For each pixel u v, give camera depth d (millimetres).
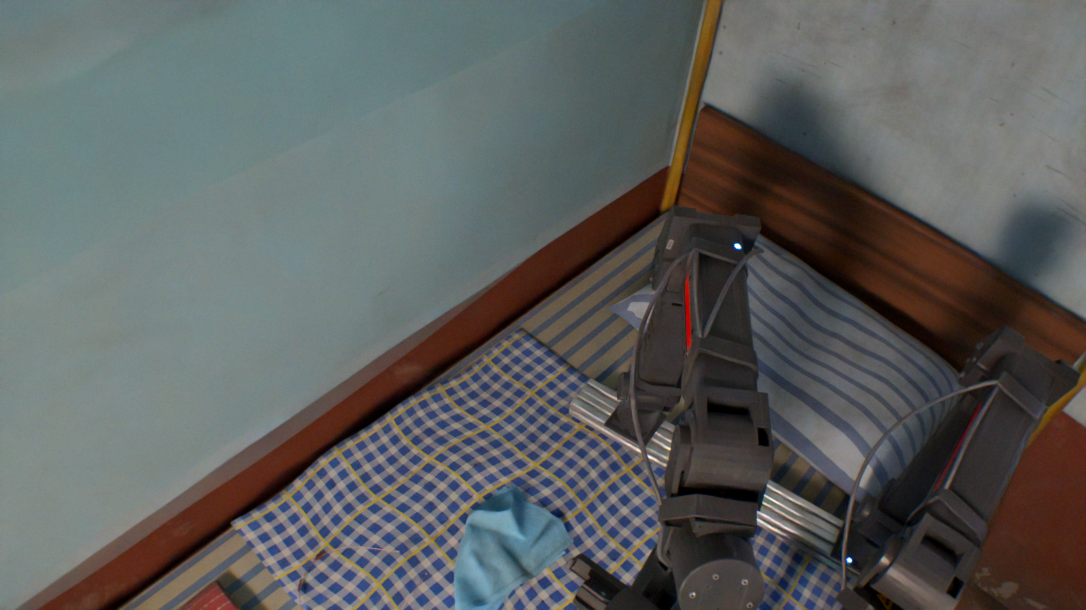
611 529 954
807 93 1176
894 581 512
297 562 889
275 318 872
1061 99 868
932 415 1014
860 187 1195
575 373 1138
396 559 905
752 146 1264
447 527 942
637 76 1201
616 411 1047
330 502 954
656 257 734
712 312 571
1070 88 850
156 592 840
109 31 522
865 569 562
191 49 590
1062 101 868
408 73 812
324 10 675
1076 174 902
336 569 888
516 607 871
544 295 1401
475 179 1027
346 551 906
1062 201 938
